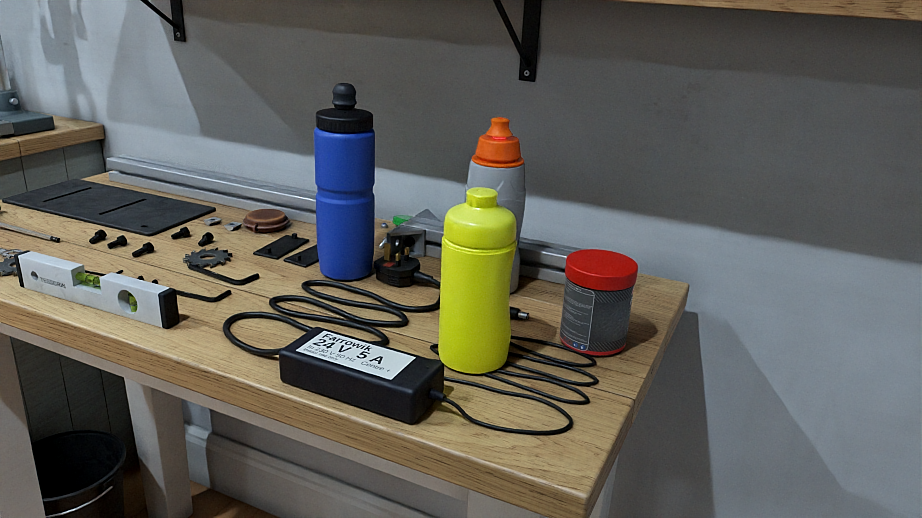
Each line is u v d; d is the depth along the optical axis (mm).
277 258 979
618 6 934
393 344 779
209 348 753
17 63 1470
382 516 1417
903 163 854
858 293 923
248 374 710
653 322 857
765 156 917
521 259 972
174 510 1498
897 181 863
